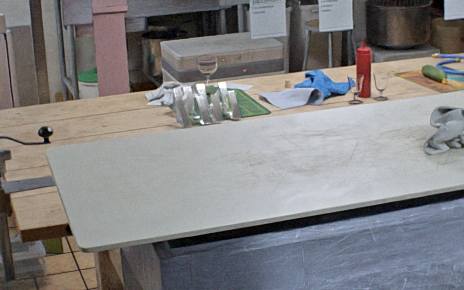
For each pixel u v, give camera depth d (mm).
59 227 2403
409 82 3562
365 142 2142
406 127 2216
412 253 2015
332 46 6108
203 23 6758
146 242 1771
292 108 3296
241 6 6062
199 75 5598
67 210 1862
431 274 1973
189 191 1934
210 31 6750
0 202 2644
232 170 2019
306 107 3298
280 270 1924
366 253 1977
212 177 1990
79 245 1744
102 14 4442
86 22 5814
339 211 1962
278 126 2222
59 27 6352
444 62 3799
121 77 4550
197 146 2126
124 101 3473
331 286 1946
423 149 2098
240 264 1891
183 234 1790
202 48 5715
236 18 6353
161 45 5892
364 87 3364
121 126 3178
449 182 1964
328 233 1932
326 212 1874
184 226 1807
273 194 1922
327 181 1972
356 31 6768
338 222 1929
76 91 5967
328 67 6429
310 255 1935
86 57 6565
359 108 2318
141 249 2007
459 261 2024
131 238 1767
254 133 2187
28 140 3077
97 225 1810
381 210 1963
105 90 4560
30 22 6323
